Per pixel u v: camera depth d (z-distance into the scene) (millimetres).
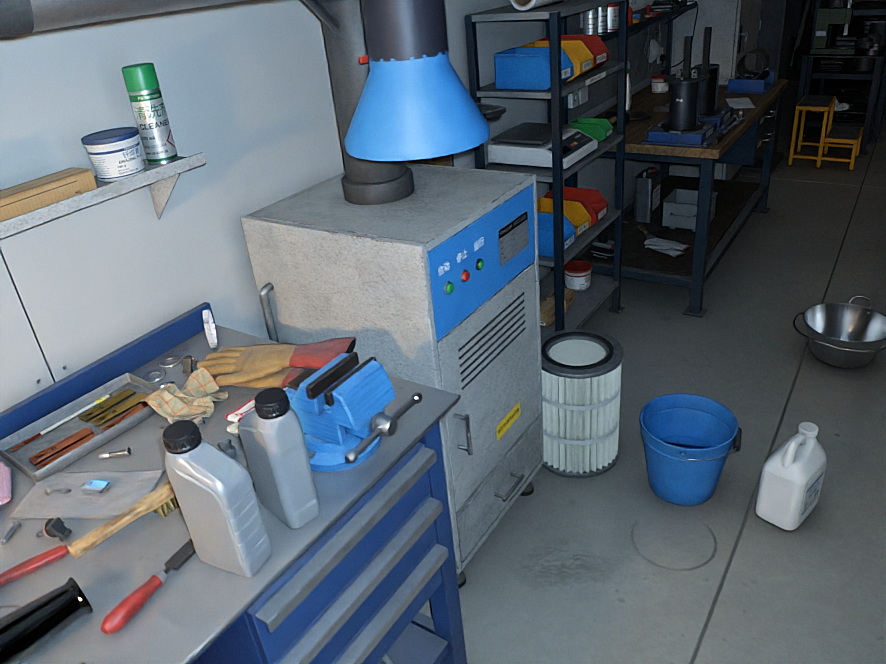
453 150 1315
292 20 1807
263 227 1708
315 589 1141
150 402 1392
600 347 2322
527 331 1982
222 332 1701
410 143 1295
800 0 8614
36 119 1322
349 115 1649
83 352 1501
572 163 2609
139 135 1512
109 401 1451
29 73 1293
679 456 2061
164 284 1642
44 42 1304
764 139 3856
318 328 1767
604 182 3919
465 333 1682
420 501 1376
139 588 972
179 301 1688
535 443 2202
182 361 1530
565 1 2589
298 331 1820
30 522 1148
